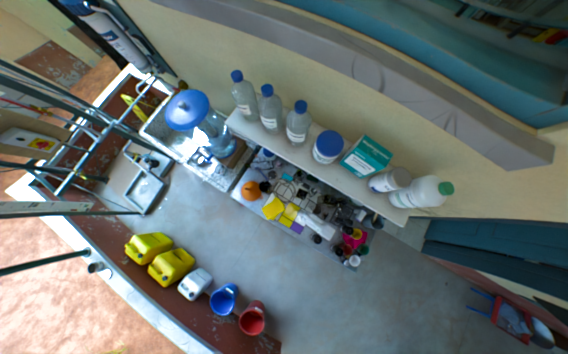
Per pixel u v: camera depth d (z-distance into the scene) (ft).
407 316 5.419
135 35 2.300
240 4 1.033
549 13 8.113
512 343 5.149
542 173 0.956
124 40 2.376
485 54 0.780
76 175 4.219
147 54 2.716
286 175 4.003
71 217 4.583
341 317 5.461
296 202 3.860
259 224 6.209
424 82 0.881
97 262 3.945
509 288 3.629
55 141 2.800
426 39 0.792
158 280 4.564
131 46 2.512
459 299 5.503
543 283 2.712
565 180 0.926
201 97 2.319
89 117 3.237
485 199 1.501
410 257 5.916
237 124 2.129
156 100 7.318
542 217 1.257
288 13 1.004
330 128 2.097
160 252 5.383
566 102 0.699
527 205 1.237
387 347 5.177
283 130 2.109
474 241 4.096
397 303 5.539
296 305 5.567
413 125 1.317
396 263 5.874
